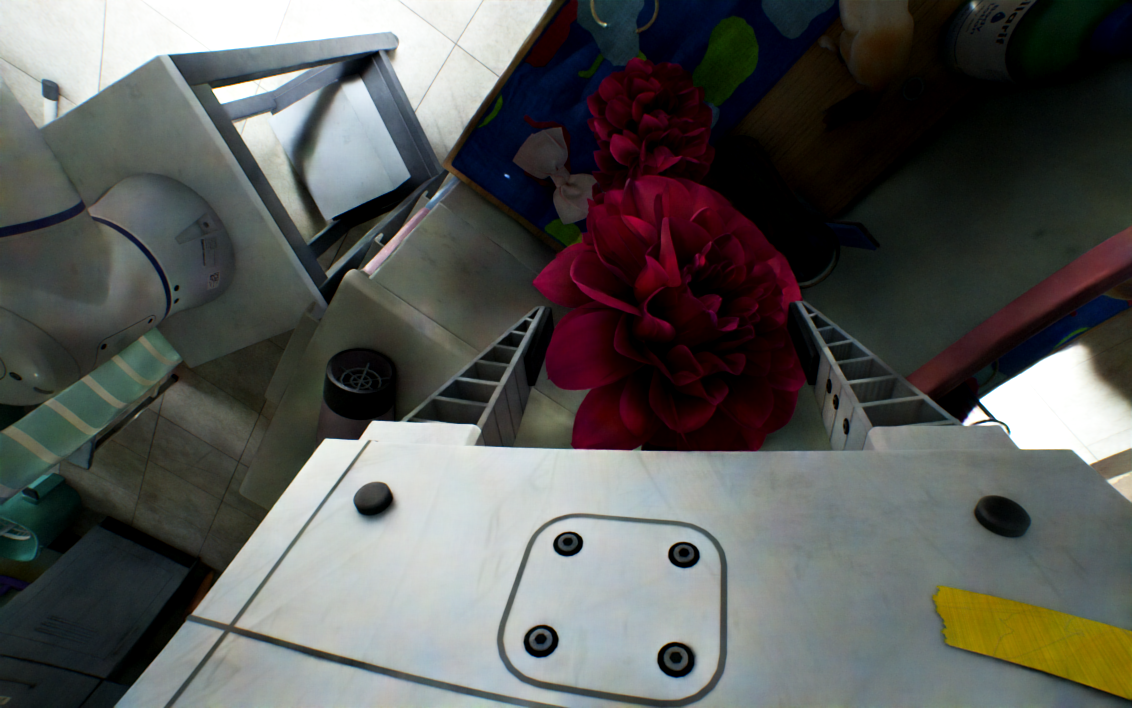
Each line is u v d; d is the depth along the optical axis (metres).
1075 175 0.361
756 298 0.164
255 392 1.889
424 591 0.064
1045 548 0.058
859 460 0.075
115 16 1.179
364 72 1.077
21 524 2.239
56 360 0.471
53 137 0.615
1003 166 0.424
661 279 0.153
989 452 0.072
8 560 2.506
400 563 0.068
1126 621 0.050
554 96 0.533
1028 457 0.070
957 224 0.434
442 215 0.561
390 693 0.052
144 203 0.593
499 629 0.058
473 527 0.073
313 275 0.730
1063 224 0.348
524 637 0.057
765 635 0.054
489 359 0.147
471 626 0.059
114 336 0.534
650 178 0.181
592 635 0.057
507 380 0.131
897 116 0.504
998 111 0.465
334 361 0.406
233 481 2.243
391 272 0.443
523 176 0.586
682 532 0.068
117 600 2.357
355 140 1.068
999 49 0.381
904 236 0.487
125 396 1.200
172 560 2.607
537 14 1.111
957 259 0.414
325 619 0.061
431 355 0.435
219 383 1.884
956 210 0.444
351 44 0.955
